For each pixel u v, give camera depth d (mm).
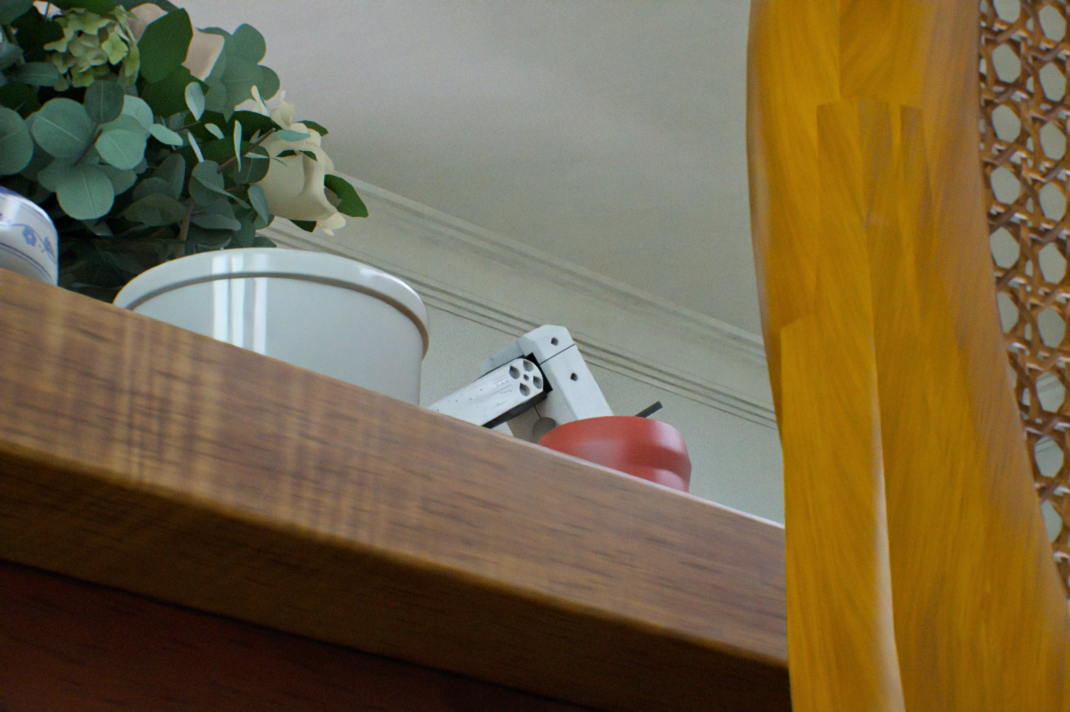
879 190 443
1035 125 491
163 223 1486
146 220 1480
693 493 6171
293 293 695
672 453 767
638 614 703
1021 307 477
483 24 4950
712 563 731
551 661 727
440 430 674
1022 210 482
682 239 5802
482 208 5644
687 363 6243
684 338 6200
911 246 445
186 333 626
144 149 1441
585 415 1300
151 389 612
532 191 5577
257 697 680
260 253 696
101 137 1410
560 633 704
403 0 4864
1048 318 6231
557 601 684
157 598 671
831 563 430
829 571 430
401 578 660
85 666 646
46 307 598
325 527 636
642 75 5140
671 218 5708
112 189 1455
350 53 5035
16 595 638
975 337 449
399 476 659
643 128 5336
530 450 695
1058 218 5746
